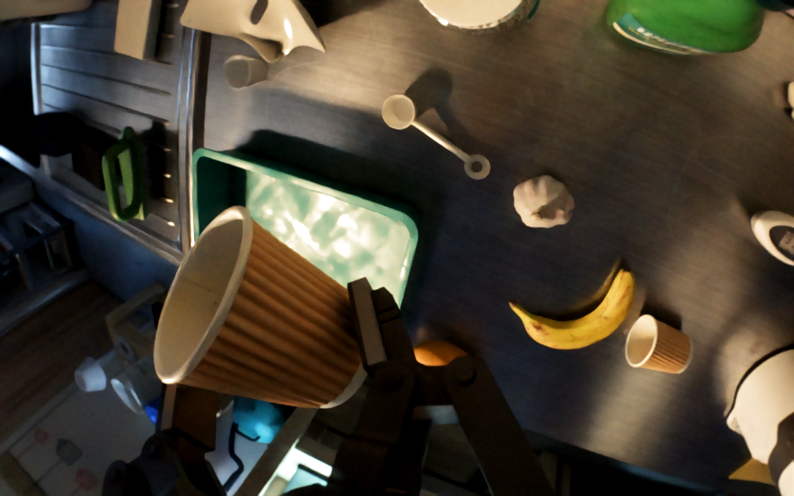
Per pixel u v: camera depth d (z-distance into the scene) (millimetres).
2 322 1820
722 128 301
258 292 102
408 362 108
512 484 74
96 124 564
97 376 1627
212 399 133
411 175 431
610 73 319
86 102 553
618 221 380
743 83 274
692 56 283
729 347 394
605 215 382
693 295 385
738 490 488
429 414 102
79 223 2297
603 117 340
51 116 547
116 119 545
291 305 112
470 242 446
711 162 319
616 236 388
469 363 97
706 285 374
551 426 538
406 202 448
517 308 454
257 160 455
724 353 400
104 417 1691
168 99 493
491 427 84
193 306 137
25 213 2252
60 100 576
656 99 314
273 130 457
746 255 343
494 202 416
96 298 2431
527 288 450
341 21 371
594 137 351
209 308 142
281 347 109
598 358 462
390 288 506
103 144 561
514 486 73
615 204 374
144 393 1687
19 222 2324
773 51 247
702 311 389
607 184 368
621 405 483
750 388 387
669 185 345
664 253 377
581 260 413
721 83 283
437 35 352
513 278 450
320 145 448
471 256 454
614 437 513
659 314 409
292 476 1705
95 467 1452
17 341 1854
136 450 1625
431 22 348
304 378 119
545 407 524
